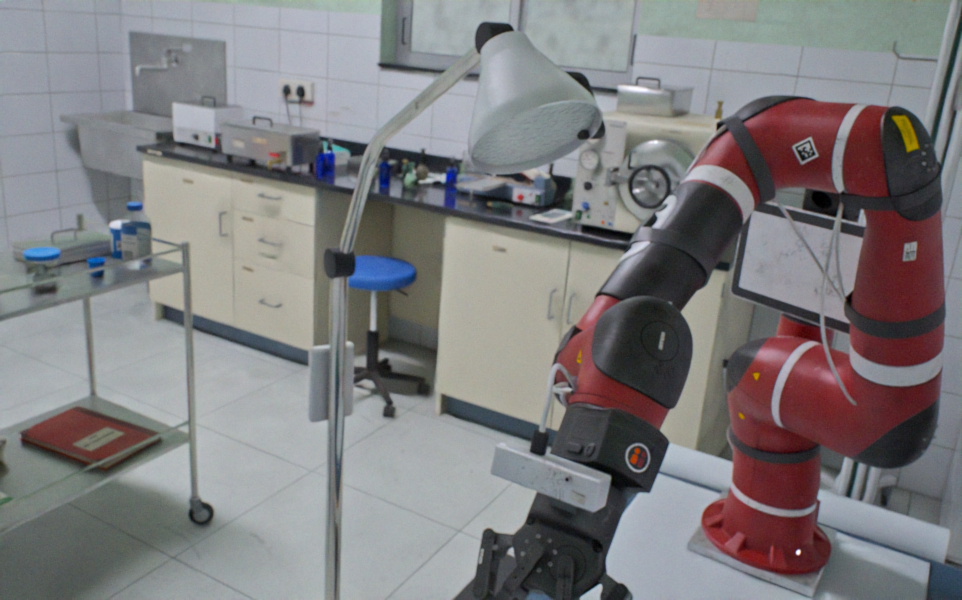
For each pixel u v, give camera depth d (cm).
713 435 302.3
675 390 74.3
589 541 69.9
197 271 386.2
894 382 104.8
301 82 401.2
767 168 98.2
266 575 235.6
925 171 91.8
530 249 295.0
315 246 347.0
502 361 312.1
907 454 110.9
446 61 376.5
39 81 425.6
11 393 329.5
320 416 127.1
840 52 284.8
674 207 97.5
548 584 69.3
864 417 110.2
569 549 70.2
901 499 300.7
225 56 425.3
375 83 383.4
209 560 240.2
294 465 292.7
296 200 345.3
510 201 323.6
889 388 105.6
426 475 292.5
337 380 124.0
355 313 381.6
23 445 235.0
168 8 438.3
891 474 308.6
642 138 267.5
